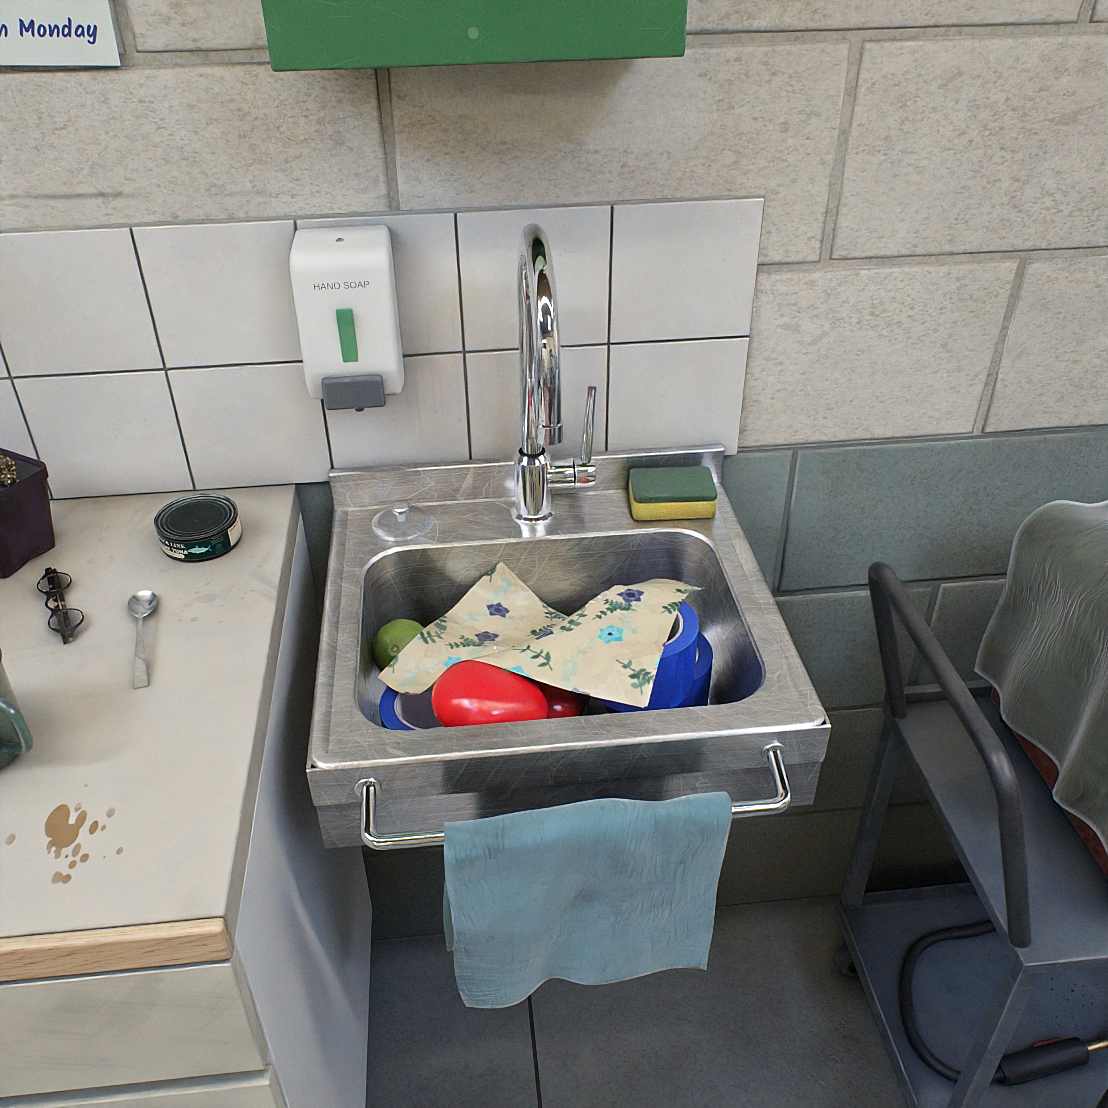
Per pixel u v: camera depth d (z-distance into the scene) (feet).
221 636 3.260
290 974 3.183
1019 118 3.479
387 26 2.734
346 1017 4.300
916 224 3.658
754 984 5.506
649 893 3.069
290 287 3.525
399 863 5.377
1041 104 3.460
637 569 3.944
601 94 3.300
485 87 3.252
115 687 3.078
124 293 3.478
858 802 5.467
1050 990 5.088
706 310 3.727
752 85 3.331
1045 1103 4.651
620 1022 5.346
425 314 3.629
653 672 3.192
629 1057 5.197
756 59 3.287
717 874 3.065
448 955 5.668
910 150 3.504
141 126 3.217
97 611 3.369
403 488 3.975
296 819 3.476
